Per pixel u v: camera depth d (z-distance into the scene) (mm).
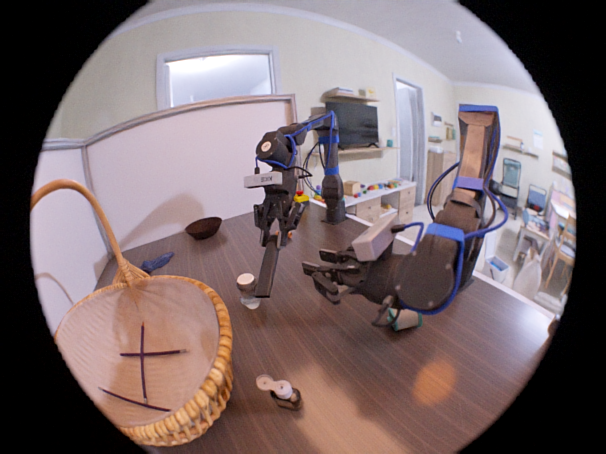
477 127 235
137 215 798
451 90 3140
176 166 836
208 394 145
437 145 3213
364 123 1966
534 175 2143
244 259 672
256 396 265
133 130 664
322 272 313
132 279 315
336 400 251
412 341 330
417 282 170
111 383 185
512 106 2044
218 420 213
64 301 280
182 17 823
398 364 292
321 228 837
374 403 234
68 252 380
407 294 172
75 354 144
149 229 849
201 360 298
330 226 847
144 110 1045
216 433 189
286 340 377
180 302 336
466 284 426
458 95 3105
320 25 1444
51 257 264
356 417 217
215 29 1040
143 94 989
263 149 426
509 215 2586
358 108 1866
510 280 1314
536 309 253
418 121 2859
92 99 718
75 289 371
